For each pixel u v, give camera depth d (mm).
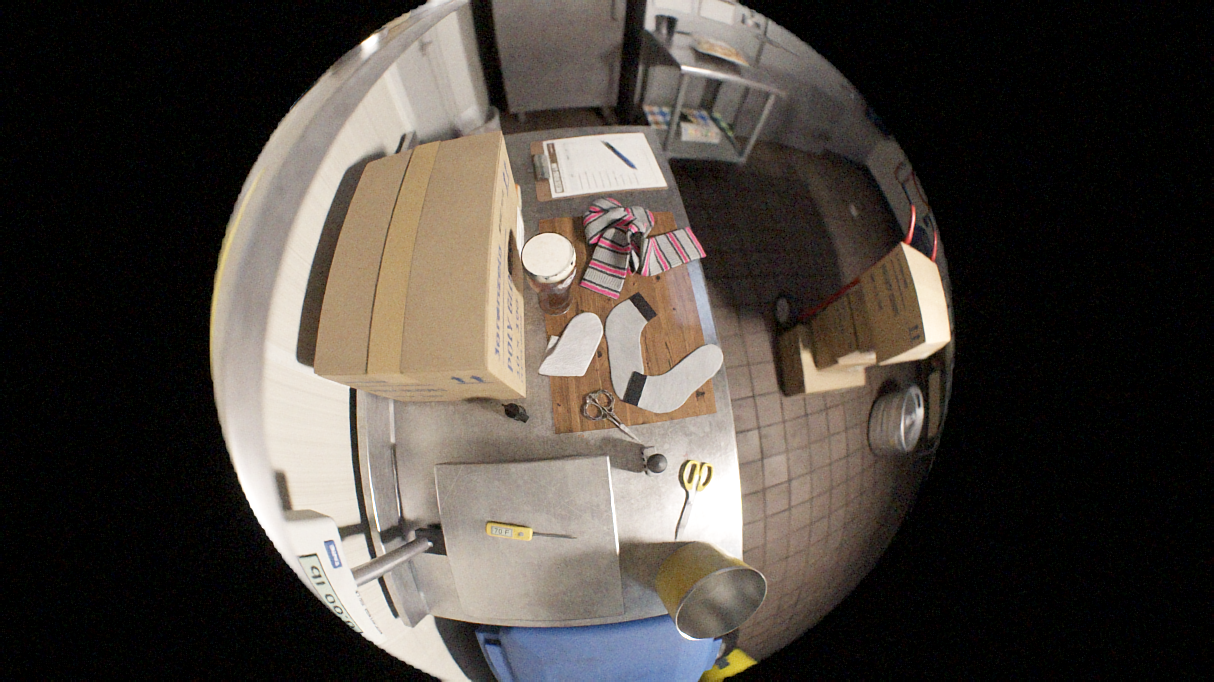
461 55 1139
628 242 664
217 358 56
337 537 237
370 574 281
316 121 100
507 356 475
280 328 343
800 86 1341
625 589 510
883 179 1758
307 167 109
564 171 772
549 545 482
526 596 449
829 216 1831
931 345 578
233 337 66
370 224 412
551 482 514
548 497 507
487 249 395
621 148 800
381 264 391
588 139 810
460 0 231
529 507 501
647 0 928
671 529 547
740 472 1376
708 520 550
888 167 1571
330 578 178
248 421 70
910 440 1077
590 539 485
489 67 1838
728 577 493
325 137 117
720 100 1658
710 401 616
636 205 746
